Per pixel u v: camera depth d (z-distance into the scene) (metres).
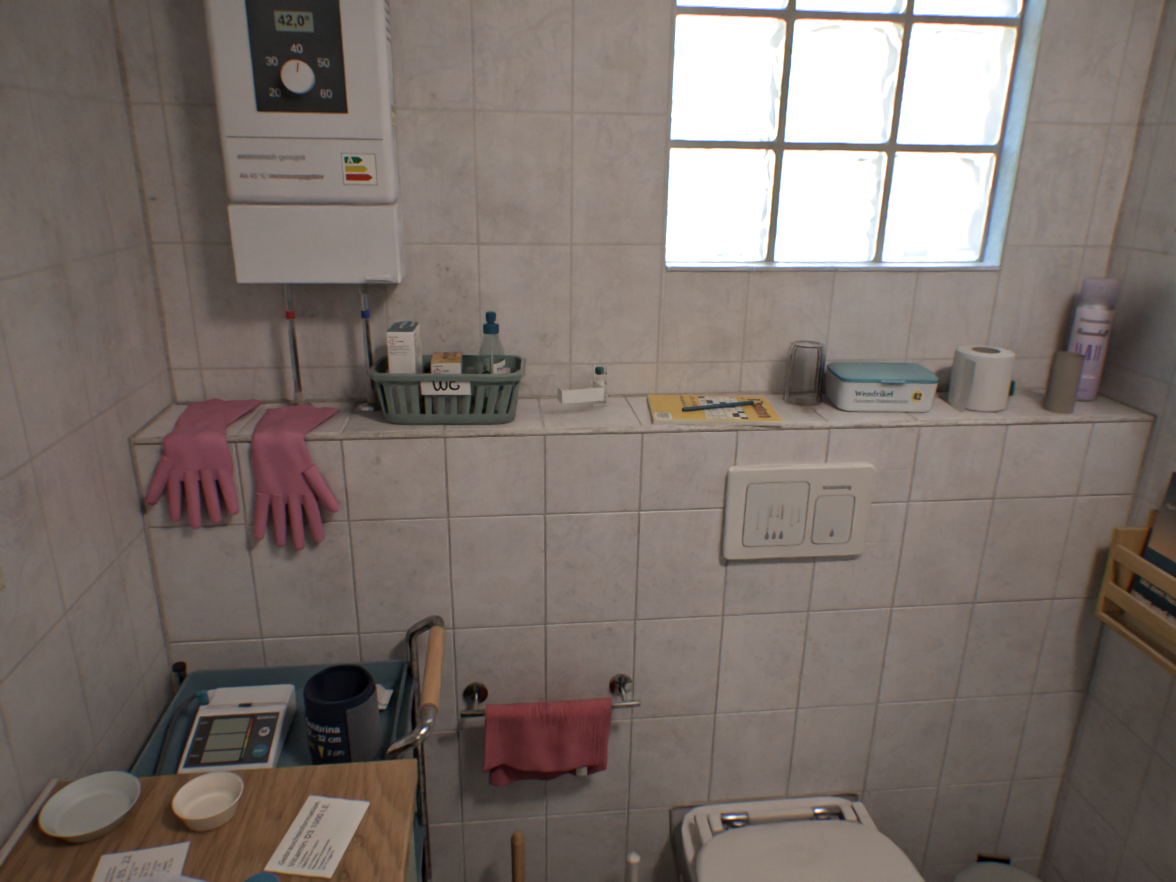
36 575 0.940
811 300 1.422
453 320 1.363
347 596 1.308
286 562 1.277
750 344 1.436
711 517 1.336
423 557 1.301
